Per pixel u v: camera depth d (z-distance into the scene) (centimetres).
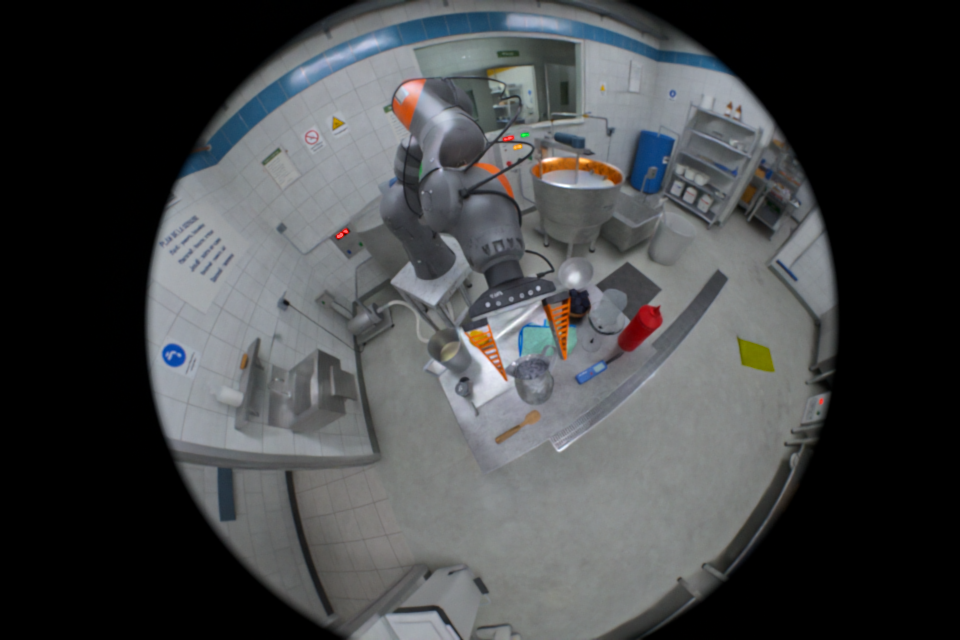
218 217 54.0
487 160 177.2
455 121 25.8
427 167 24.5
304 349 115.6
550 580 69.3
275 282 105.5
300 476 127.5
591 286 76.3
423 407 151.6
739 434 79.6
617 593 51.5
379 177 142.1
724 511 55.8
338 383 96.1
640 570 57.1
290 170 91.5
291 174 94.3
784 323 97.9
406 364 174.8
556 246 214.5
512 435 55.3
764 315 112.7
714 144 123.9
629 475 97.4
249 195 80.3
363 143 112.1
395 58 68.4
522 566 78.7
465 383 62.0
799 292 93.2
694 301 146.4
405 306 211.8
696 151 155.1
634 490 90.9
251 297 78.9
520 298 28.8
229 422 40.9
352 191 137.9
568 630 41.1
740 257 155.2
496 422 58.2
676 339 135.4
